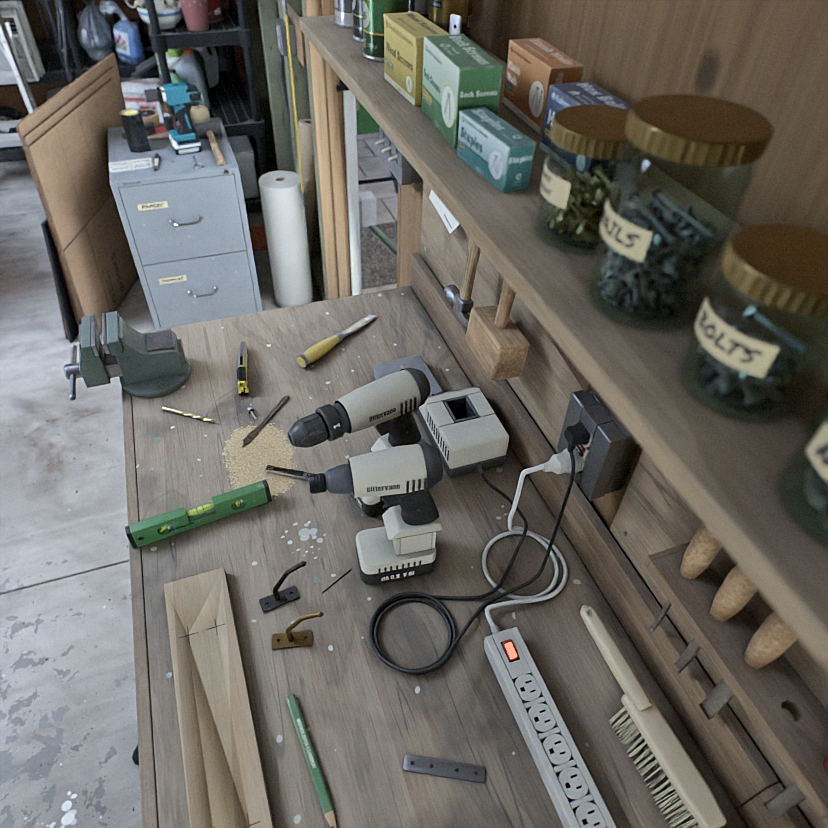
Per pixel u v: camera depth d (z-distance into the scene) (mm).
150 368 1259
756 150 380
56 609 1906
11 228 3492
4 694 1727
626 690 815
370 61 904
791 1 523
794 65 533
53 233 2444
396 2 854
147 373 1265
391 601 960
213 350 1379
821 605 311
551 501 1083
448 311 1359
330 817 756
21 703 1711
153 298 2720
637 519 882
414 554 965
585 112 511
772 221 586
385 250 3434
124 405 1252
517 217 585
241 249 2704
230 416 1237
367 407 916
